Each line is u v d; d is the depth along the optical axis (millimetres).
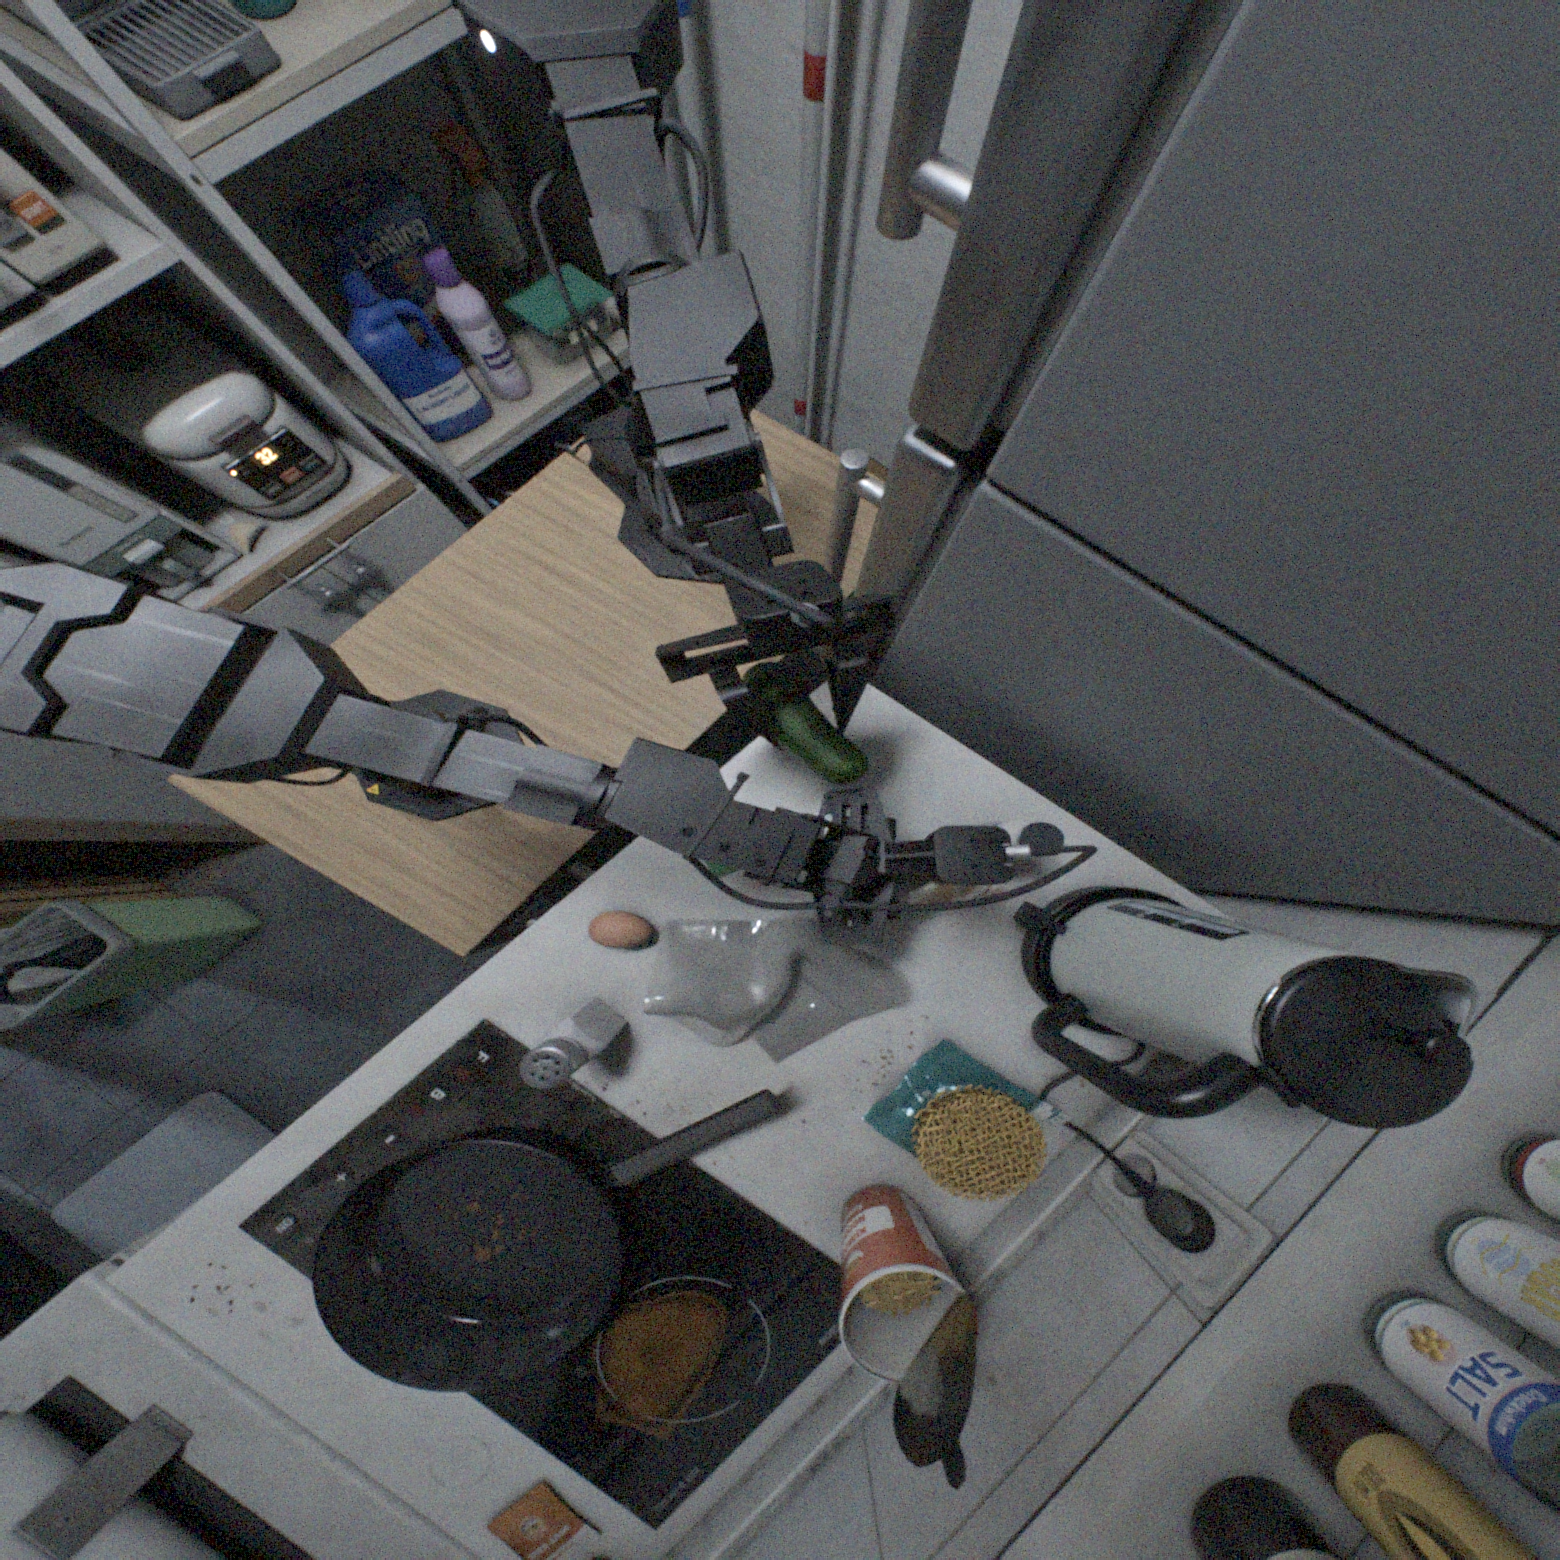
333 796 613
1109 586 299
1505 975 351
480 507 1158
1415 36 116
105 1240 1182
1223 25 133
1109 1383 318
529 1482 419
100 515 782
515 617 648
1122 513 256
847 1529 353
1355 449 184
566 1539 410
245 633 231
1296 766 339
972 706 536
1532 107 116
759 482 261
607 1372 426
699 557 185
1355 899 436
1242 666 294
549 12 225
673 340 231
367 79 618
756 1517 396
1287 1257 304
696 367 231
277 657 230
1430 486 181
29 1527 360
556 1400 422
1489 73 115
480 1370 391
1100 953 398
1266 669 287
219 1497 423
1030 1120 415
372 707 239
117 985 1077
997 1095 430
